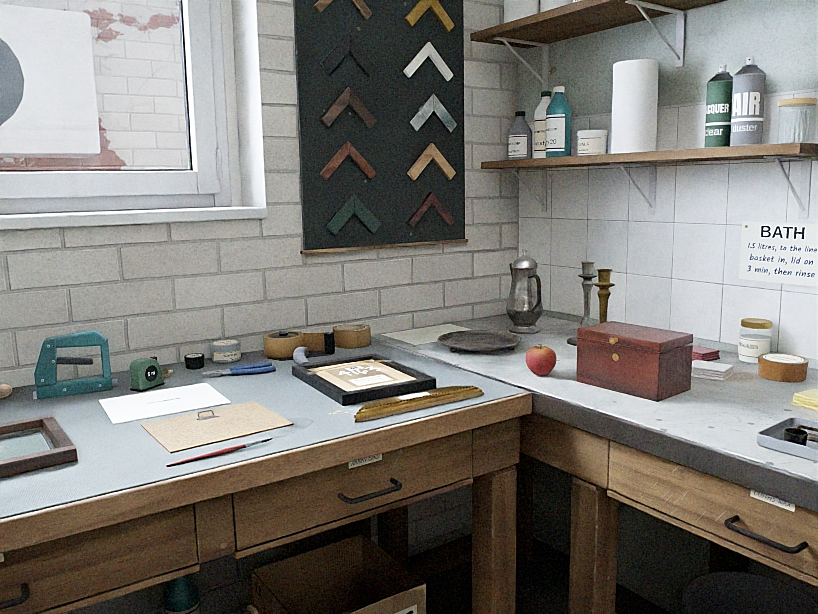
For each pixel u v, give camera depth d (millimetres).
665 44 1800
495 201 2272
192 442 1172
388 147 1996
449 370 1618
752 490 1081
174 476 1040
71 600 987
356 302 2021
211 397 1431
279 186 1841
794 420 1179
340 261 1974
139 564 1037
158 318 1705
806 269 1548
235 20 1865
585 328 1480
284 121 1826
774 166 1596
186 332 1749
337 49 1852
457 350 1816
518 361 1689
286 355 1747
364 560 1873
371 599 1864
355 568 1872
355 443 1202
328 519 1218
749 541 1094
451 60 2082
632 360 1384
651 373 1353
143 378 1487
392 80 1975
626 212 1958
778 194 1595
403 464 1297
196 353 1705
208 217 1724
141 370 1481
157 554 1051
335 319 1988
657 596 2015
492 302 2320
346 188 1935
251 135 1856
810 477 991
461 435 1370
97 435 1221
